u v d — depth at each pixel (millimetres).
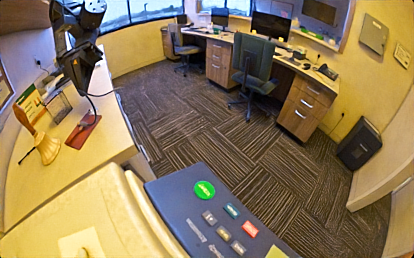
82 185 108
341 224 658
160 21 2279
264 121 1575
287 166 1162
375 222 459
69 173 165
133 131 1430
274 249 137
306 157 1220
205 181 221
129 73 2520
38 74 442
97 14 166
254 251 133
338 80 959
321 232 676
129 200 110
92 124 229
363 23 420
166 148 1295
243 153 1273
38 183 127
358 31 540
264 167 1167
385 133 605
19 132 211
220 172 1141
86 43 186
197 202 183
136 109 1691
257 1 3089
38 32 334
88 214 87
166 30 2221
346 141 1067
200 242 133
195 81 2179
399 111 386
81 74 213
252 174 1124
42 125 245
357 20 474
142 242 82
